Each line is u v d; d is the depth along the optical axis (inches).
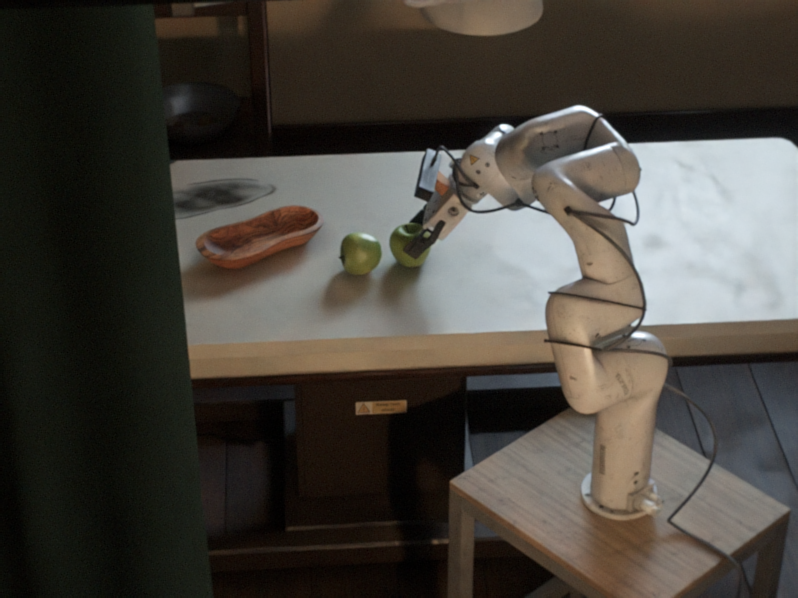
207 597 81.69
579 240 104.94
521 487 114.12
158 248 70.43
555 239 132.43
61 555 76.84
